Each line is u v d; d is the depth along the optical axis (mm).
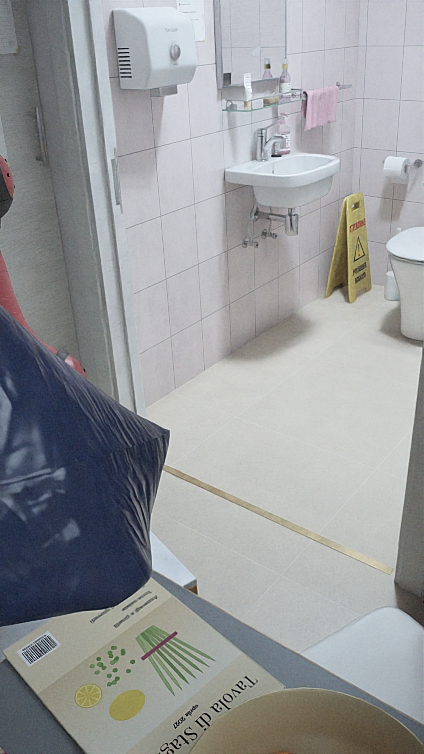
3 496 450
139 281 2451
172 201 2476
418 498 1622
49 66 1827
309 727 628
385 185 3461
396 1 3041
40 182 1984
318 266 3524
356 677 1057
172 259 2566
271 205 2631
